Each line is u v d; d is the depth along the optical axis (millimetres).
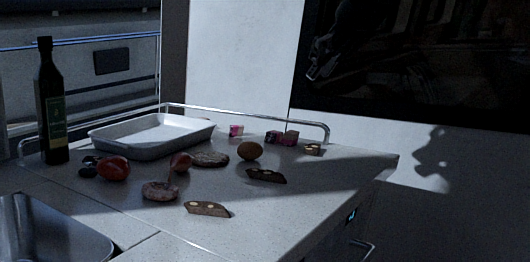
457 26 3708
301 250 544
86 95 3793
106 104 3698
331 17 2169
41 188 763
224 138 1000
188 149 934
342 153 845
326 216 593
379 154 826
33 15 3407
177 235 567
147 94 4066
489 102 2607
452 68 2712
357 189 674
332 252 733
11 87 3268
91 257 619
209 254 517
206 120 1029
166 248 536
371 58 2389
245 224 585
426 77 2539
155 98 3782
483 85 2610
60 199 709
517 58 2471
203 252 522
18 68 3285
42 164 896
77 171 839
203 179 756
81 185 765
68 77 3627
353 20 661
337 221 629
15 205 748
